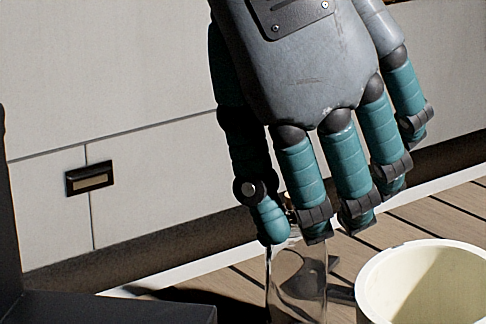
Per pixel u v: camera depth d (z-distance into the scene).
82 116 1.822
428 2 2.250
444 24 2.300
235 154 0.483
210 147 2.015
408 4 2.216
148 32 1.851
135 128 1.895
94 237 1.919
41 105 1.768
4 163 0.476
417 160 2.372
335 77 0.455
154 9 1.844
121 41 1.824
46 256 1.868
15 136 1.755
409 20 2.232
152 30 1.855
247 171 0.481
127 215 1.947
